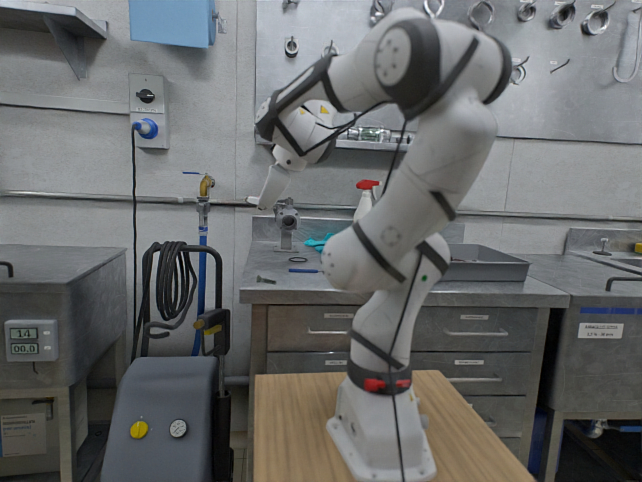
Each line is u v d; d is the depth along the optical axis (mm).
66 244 1603
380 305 768
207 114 1578
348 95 737
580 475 1475
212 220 1652
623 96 1749
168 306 1390
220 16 1458
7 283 1065
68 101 1495
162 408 1213
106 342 1367
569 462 1536
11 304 1080
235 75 1566
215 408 1284
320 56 1575
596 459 1567
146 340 1438
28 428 1315
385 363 739
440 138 570
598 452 1924
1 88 1484
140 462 1151
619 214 1863
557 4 1648
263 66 1557
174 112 1563
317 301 1052
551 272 1412
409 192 622
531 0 1633
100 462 1407
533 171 1779
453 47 546
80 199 1579
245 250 1690
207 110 1576
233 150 1613
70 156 1548
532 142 1755
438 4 1593
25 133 1518
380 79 582
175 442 1181
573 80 1711
